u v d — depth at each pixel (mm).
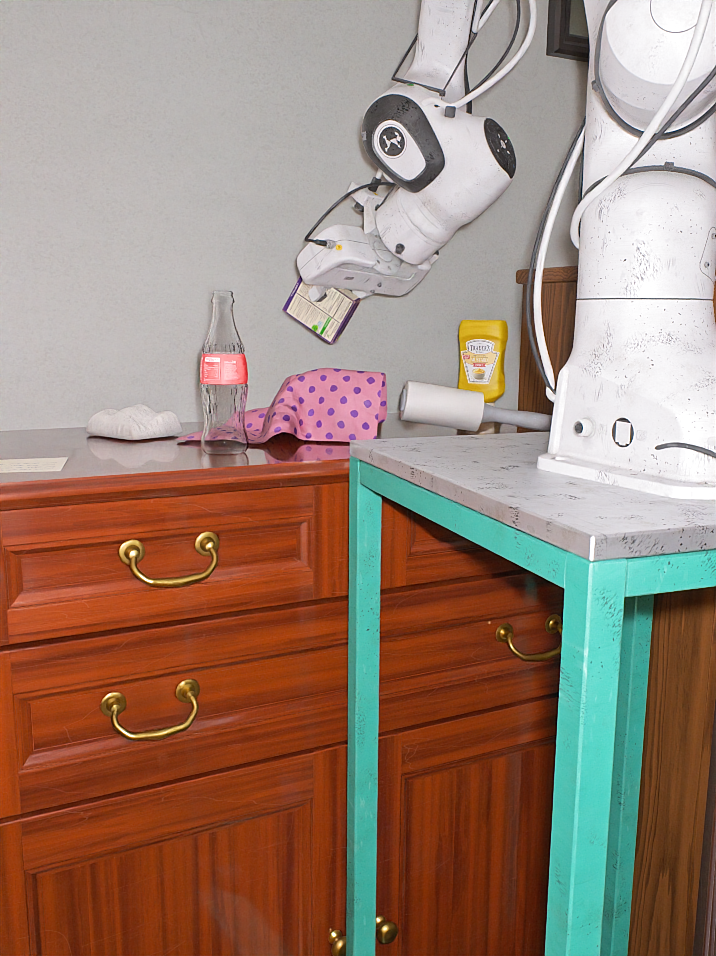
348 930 994
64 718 867
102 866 912
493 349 1285
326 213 1027
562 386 736
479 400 1127
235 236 1282
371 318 1402
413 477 750
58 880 893
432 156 993
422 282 1431
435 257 1201
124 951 940
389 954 1093
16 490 785
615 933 1115
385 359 1425
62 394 1212
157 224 1230
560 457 738
